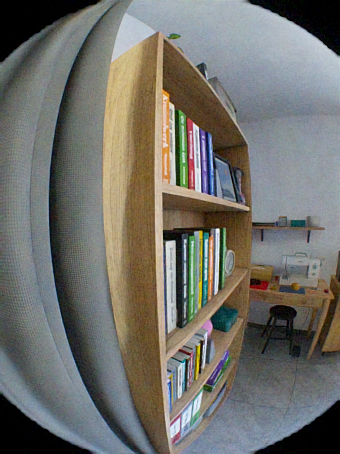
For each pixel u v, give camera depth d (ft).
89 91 0.650
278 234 5.747
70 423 0.369
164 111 1.076
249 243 2.985
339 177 4.288
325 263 4.713
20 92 0.301
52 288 0.609
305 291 4.087
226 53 2.766
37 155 0.509
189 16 1.665
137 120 0.902
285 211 5.562
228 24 1.771
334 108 3.560
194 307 1.482
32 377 0.353
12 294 0.342
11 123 0.310
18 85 0.298
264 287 4.802
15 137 0.324
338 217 4.433
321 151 4.570
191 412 1.461
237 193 2.662
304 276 4.575
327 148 4.412
